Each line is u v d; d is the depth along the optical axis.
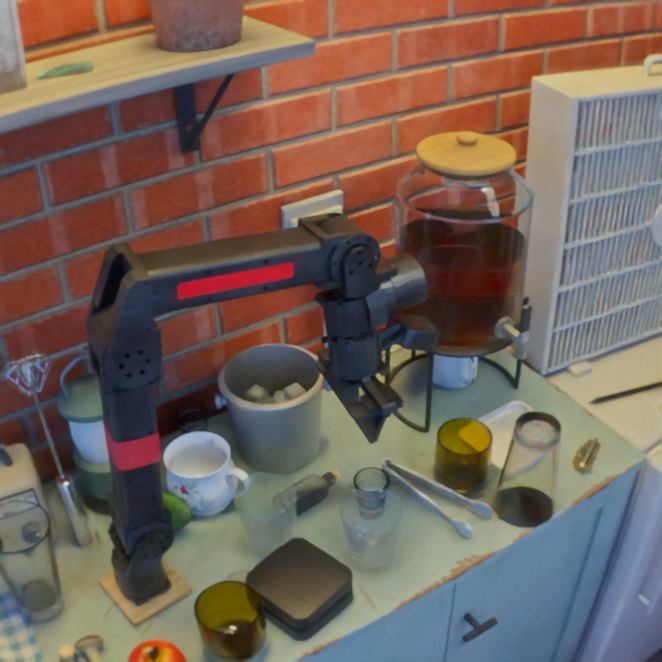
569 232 1.203
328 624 0.945
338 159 1.174
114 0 0.877
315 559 0.967
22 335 1.027
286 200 1.160
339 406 1.286
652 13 1.389
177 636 0.930
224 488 1.074
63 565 1.020
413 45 1.143
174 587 0.983
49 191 0.954
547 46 1.291
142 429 0.832
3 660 0.864
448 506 1.102
